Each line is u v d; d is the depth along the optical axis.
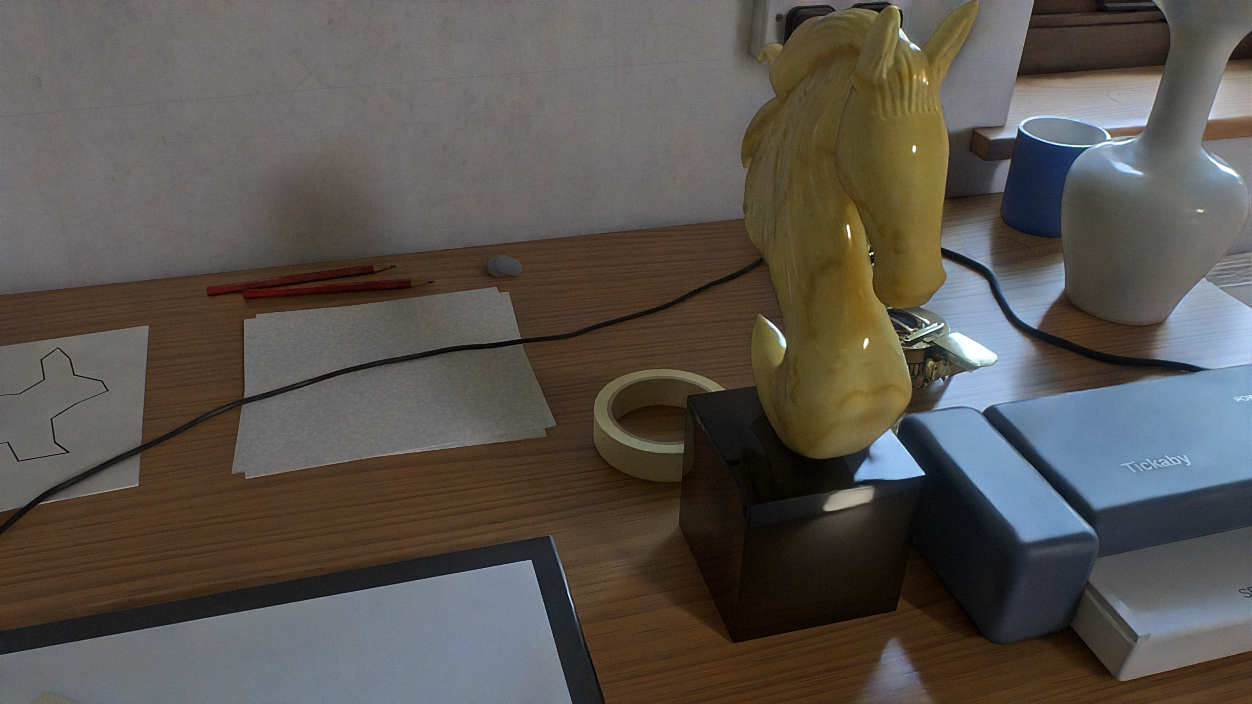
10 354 0.784
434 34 0.874
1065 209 0.854
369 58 0.869
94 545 0.613
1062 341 0.828
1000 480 0.562
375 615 0.555
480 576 0.581
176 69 0.832
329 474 0.674
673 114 0.973
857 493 0.521
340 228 0.942
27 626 0.544
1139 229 0.795
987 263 0.954
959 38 0.400
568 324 0.843
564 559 0.612
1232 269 1.199
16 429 0.705
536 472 0.680
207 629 0.544
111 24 0.802
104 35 0.805
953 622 0.577
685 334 0.834
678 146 0.993
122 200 0.876
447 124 0.918
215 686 0.513
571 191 0.987
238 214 0.909
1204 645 0.538
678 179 1.012
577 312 0.860
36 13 0.784
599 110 0.951
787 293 0.499
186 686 0.512
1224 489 0.562
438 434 0.709
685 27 0.931
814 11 0.899
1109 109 1.135
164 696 0.507
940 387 0.777
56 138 0.835
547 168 0.967
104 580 0.589
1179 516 0.557
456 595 0.568
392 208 0.946
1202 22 0.738
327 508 0.646
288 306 0.858
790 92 0.493
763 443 0.549
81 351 0.790
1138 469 0.573
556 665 0.529
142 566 0.599
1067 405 0.624
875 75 0.408
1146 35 1.253
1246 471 0.573
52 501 0.645
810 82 0.468
